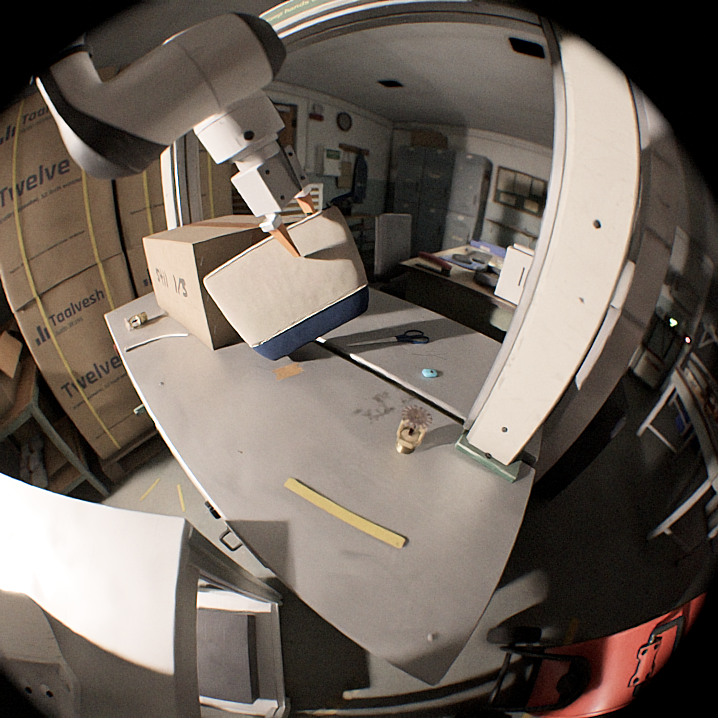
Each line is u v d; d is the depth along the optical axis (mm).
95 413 820
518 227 2495
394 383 433
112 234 592
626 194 68
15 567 96
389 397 390
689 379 610
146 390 381
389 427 348
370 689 482
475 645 559
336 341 496
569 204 116
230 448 313
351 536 241
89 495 895
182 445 309
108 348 778
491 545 224
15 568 95
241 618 501
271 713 312
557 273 157
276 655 497
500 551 217
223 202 850
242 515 251
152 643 115
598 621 419
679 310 1062
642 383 1859
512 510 252
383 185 3296
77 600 115
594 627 407
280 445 321
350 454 315
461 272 954
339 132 2212
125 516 197
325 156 2195
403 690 467
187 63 56
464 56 557
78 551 153
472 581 197
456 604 182
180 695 87
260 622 565
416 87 1298
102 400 831
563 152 97
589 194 97
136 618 127
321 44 709
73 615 101
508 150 1922
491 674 445
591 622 437
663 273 207
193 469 286
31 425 895
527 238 2489
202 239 349
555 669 221
